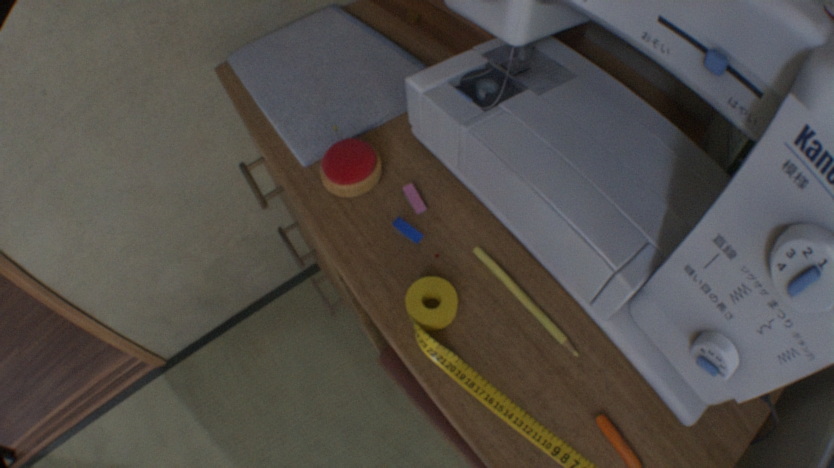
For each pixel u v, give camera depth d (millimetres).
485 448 297
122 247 686
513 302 357
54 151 454
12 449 789
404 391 605
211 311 1023
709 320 225
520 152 328
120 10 393
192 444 911
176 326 965
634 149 329
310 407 974
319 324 1084
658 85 516
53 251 558
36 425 872
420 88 371
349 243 391
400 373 586
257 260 1006
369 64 510
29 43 310
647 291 273
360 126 452
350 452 916
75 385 971
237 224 874
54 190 494
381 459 907
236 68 537
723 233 186
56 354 1021
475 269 373
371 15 595
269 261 1040
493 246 384
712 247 198
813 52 102
